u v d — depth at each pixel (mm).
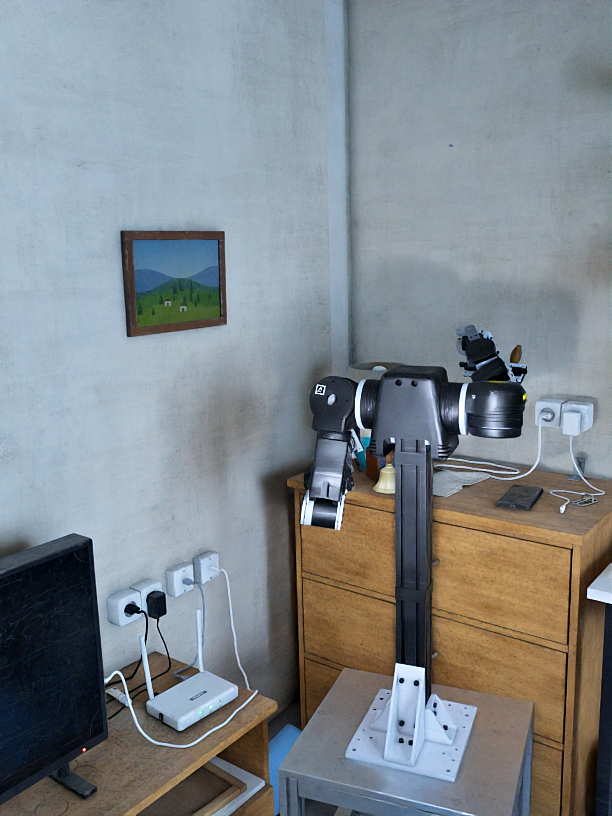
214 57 2027
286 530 2474
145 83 1858
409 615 1559
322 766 1542
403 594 1554
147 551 2010
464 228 2349
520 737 1616
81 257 1763
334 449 1519
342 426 1504
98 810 1472
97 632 1554
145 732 1709
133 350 1909
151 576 2030
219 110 2060
